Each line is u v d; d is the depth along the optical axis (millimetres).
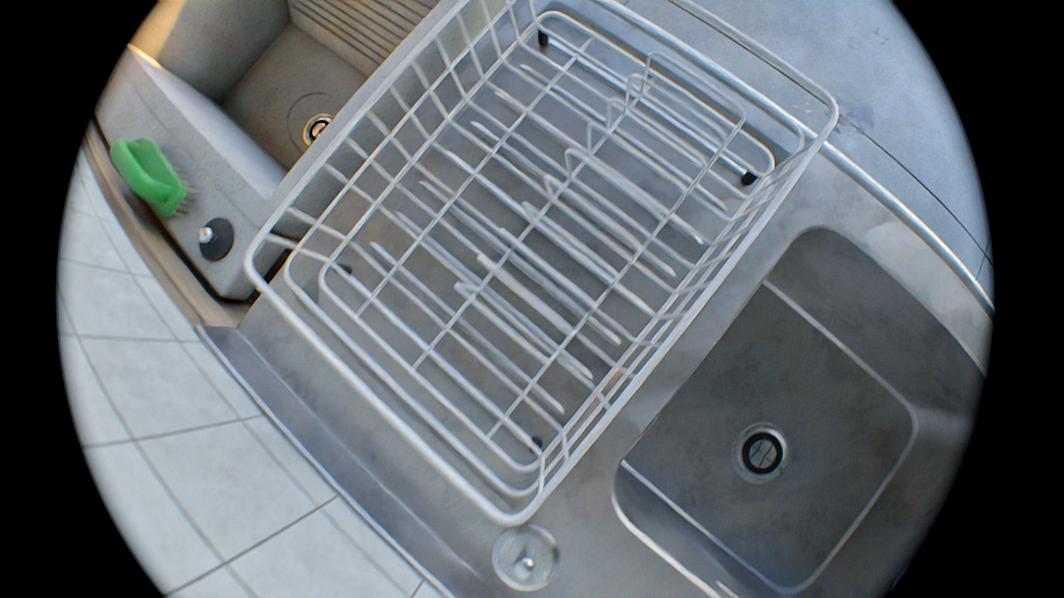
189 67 782
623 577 378
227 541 235
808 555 533
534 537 386
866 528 508
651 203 423
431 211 426
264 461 324
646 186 429
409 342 437
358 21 764
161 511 214
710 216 417
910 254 381
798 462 553
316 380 437
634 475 574
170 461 250
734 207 415
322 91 875
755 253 401
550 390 414
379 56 790
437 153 460
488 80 463
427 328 437
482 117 459
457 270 441
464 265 441
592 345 390
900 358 478
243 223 495
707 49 1341
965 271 369
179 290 453
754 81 1309
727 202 417
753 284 398
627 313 415
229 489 272
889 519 481
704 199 420
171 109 538
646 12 1384
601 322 417
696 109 433
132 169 433
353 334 446
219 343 404
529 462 408
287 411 400
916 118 1226
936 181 1194
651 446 580
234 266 489
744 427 568
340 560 294
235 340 432
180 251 525
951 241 1165
